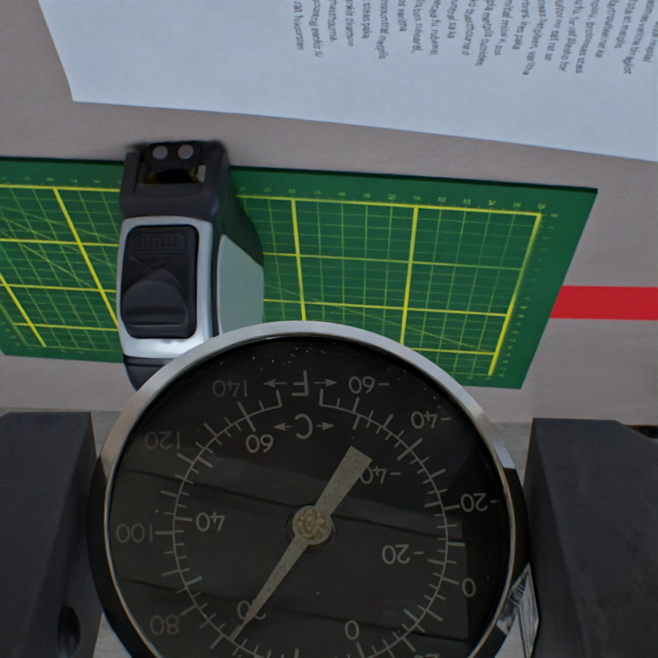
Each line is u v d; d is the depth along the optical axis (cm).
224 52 36.9
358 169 43.4
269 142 42.0
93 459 13.3
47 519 11.6
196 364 13.4
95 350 62.7
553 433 13.0
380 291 52.9
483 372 61.4
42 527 11.5
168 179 42.7
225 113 40.4
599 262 48.9
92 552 12.3
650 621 10.5
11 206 47.6
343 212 46.1
